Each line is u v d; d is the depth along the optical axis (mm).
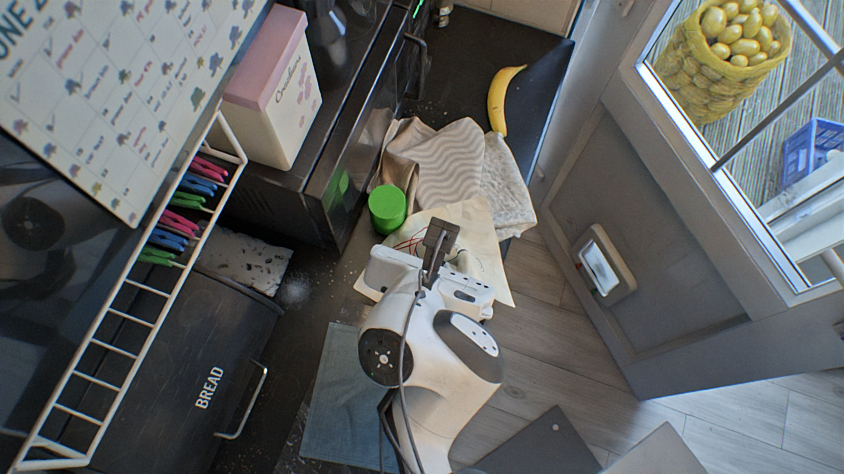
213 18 489
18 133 336
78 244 433
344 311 988
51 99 351
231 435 868
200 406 839
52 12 331
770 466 1764
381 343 633
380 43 869
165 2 423
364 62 862
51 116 356
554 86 1154
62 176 394
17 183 359
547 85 1155
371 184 1047
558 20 1160
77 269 442
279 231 1011
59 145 370
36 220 384
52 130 360
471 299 767
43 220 390
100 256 463
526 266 1974
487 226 1028
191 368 830
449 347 657
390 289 743
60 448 566
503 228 1040
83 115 382
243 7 529
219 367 861
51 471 758
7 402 417
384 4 892
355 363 957
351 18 882
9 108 325
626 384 1842
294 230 969
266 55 639
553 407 1802
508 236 1036
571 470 1739
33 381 436
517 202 1054
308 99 768
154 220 528
